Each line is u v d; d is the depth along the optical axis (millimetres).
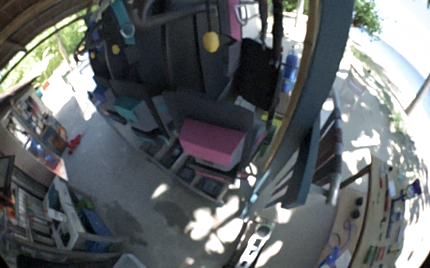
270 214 1209
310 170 243
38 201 483
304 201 205
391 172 433
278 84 423
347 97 2126
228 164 268
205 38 164
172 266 887
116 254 836
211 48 173
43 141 1464
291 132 377
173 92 263
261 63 463
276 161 529
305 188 222
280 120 1593
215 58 340
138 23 110
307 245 848
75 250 394
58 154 1903
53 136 2139
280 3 239
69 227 481
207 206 1368
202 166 370
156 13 178
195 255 992
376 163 565
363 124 1634
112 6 226
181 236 1148
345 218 753
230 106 239
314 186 238
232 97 563
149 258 933
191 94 247
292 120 347
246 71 537
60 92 3935
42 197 607
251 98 616
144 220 1266
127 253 932
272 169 594
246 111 237
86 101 3004
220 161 270
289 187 302
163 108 468
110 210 1315
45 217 440
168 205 1398
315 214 1065
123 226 1185
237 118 245
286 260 800
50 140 1852
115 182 1605
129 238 1084
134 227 1194
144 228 1197
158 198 1458
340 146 255
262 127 298
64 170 1726
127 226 1192
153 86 600
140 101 402
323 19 140
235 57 222
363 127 1597
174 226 1228
